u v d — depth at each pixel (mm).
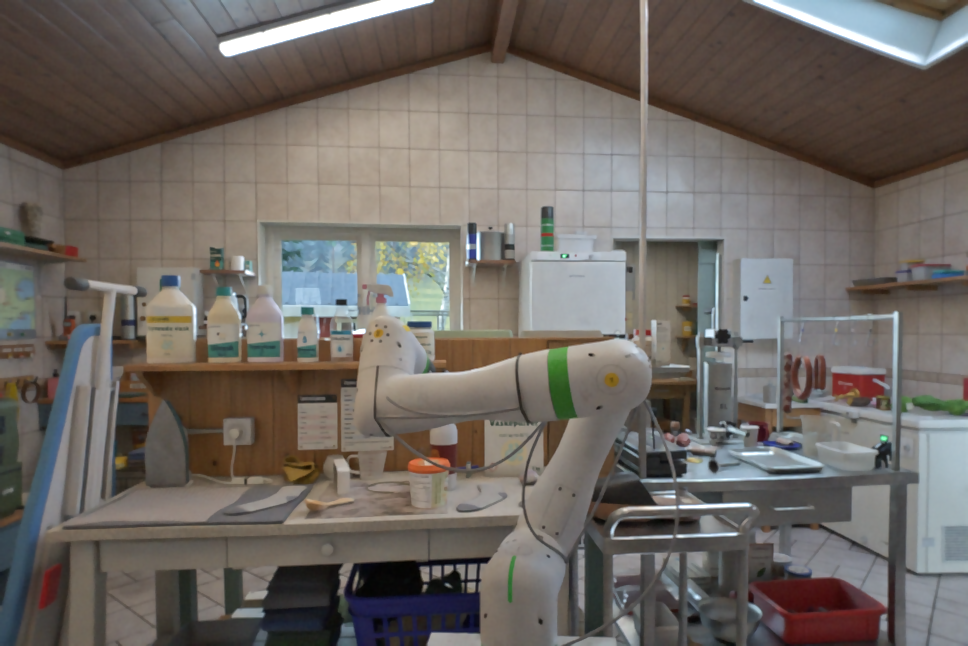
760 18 3187
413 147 4275
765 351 4594
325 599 1703
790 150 4553
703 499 2170
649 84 4257
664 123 4461
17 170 3636
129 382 4042
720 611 2300
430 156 4289
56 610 1596
